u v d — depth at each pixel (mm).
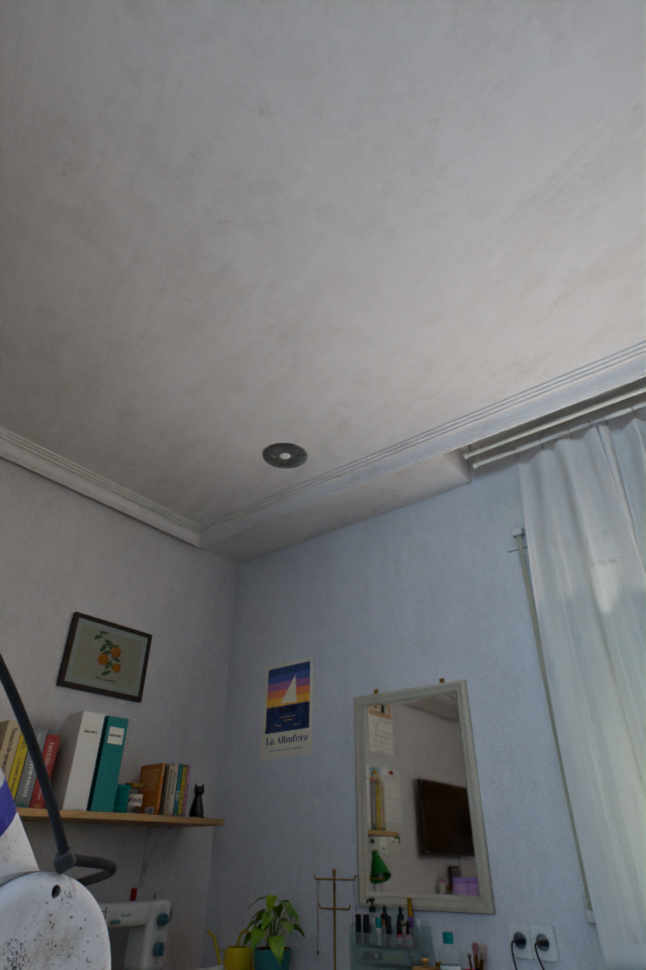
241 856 2657
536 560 2275
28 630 2413
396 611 2691
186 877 2628
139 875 2467
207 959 2554
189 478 2787
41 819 2114
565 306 1920
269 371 2174
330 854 2409
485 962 1949
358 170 1546
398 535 2864
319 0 1254
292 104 1417
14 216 1666
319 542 3165
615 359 2101
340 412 2371
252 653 3125
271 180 1569
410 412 2370
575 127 1463
